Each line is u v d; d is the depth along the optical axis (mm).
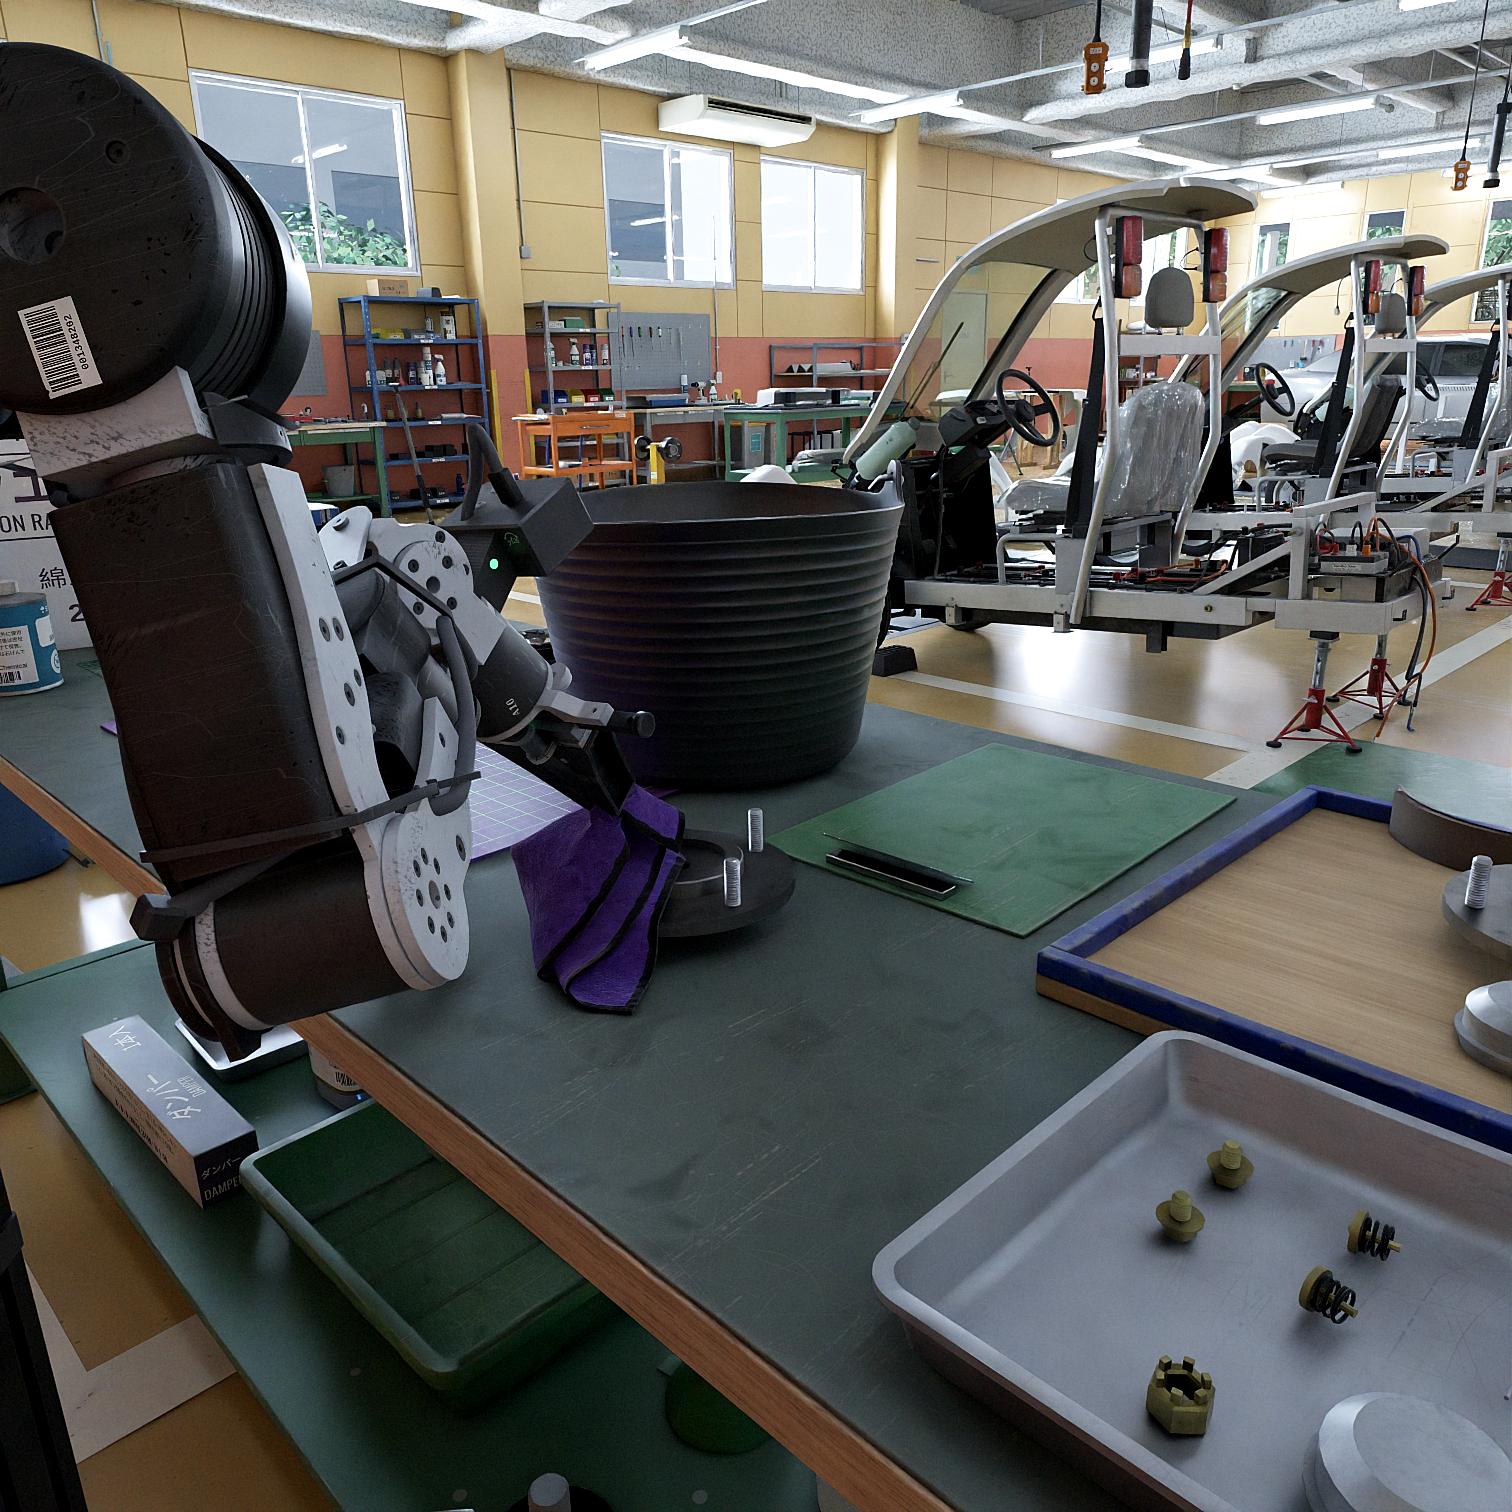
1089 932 675
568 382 11784
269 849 362
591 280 11727
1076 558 4064
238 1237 1370
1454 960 664
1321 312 19273
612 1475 1064
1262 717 3936
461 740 456
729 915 696
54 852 2897
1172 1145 528
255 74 9209
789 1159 527
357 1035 636
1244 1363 413
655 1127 552
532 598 6320
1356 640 4979
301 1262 1329
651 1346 1204
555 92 11029
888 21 11838
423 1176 1462
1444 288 7671
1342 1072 544
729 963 703
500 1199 549
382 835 380
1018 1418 383
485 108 10267
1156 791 961
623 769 684
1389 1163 492
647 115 11784
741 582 896
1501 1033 554
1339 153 15951
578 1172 522
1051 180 16674
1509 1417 390
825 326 14143
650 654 928
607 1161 529
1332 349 19267
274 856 383
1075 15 12849
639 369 12318
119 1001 1900
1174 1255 463
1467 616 5388
